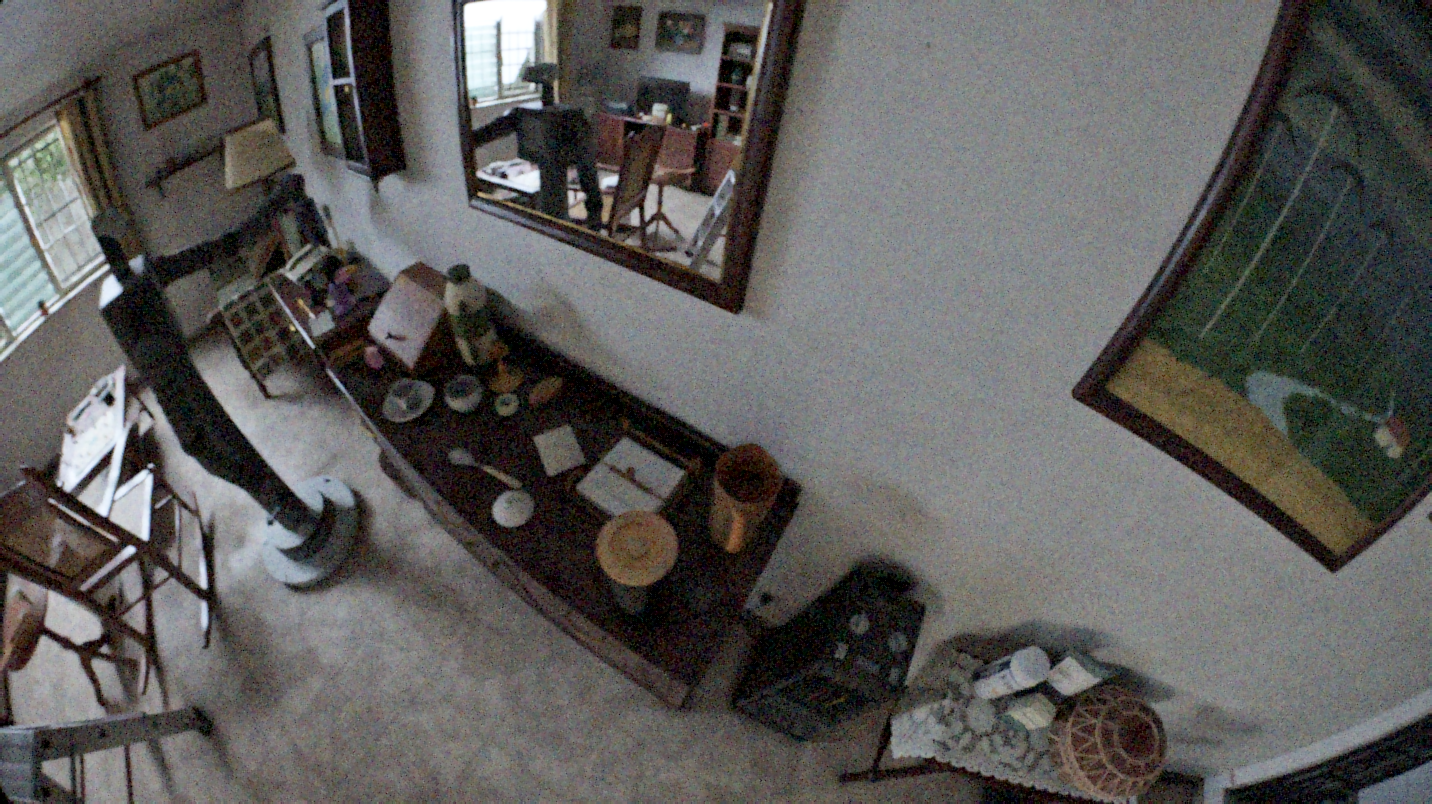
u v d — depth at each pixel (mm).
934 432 650
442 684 1069
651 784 1015
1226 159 239
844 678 739
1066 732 637
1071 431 527
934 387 605
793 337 676
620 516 537
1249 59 171
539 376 1019
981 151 397
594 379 977
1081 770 560
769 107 454
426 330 915
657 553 521
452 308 852
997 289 479
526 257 878
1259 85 173
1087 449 527
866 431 717
